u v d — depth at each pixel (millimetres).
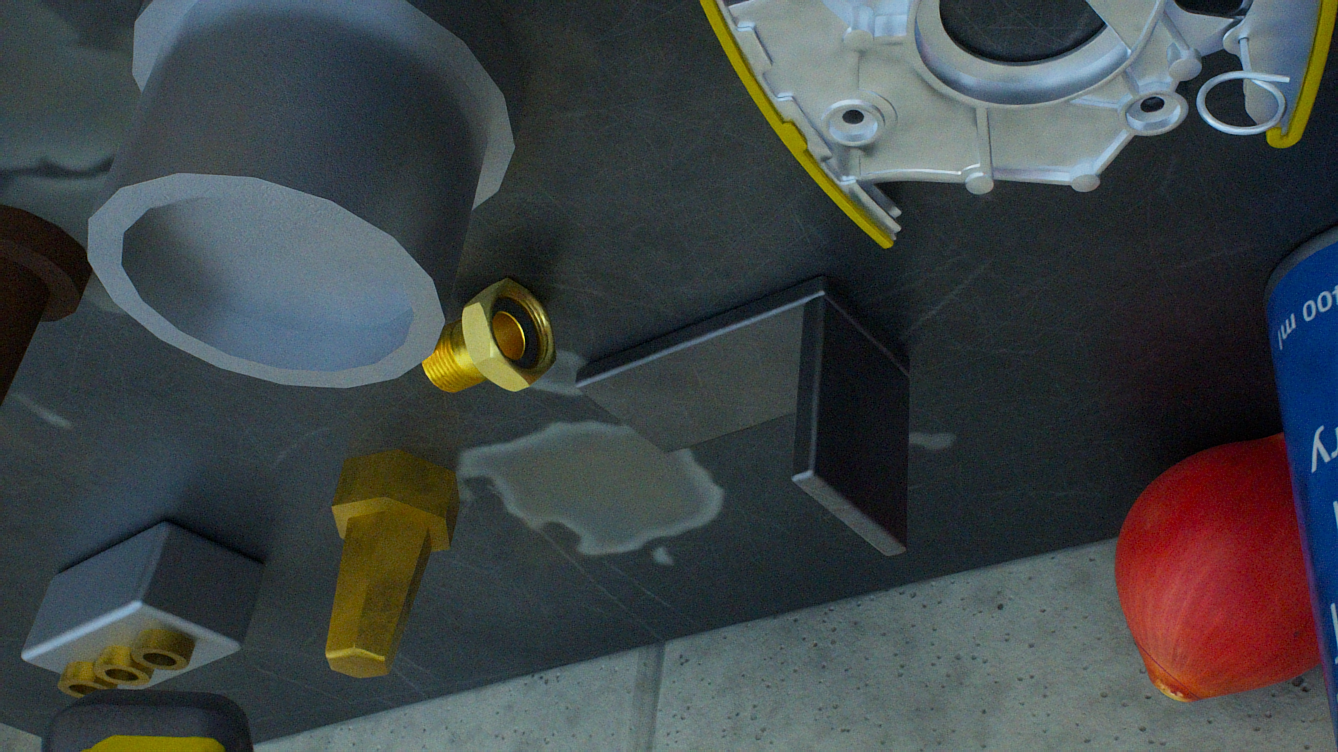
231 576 627
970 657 574
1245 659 459
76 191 448
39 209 457
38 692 787
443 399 522
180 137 326
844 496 413
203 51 342
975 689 566
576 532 593
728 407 493
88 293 490
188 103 333
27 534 639
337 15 347
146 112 341
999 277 437
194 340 370
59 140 430
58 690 783
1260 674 464
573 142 408
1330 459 376
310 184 321
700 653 662
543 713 705
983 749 551
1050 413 491
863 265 438
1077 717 535
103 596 616
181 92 336
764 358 468
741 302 459
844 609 624
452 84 362
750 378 478
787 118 376
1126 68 355
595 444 537
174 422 553
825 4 346
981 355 469
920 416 501
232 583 626
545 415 524
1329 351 389
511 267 456
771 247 436
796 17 350
